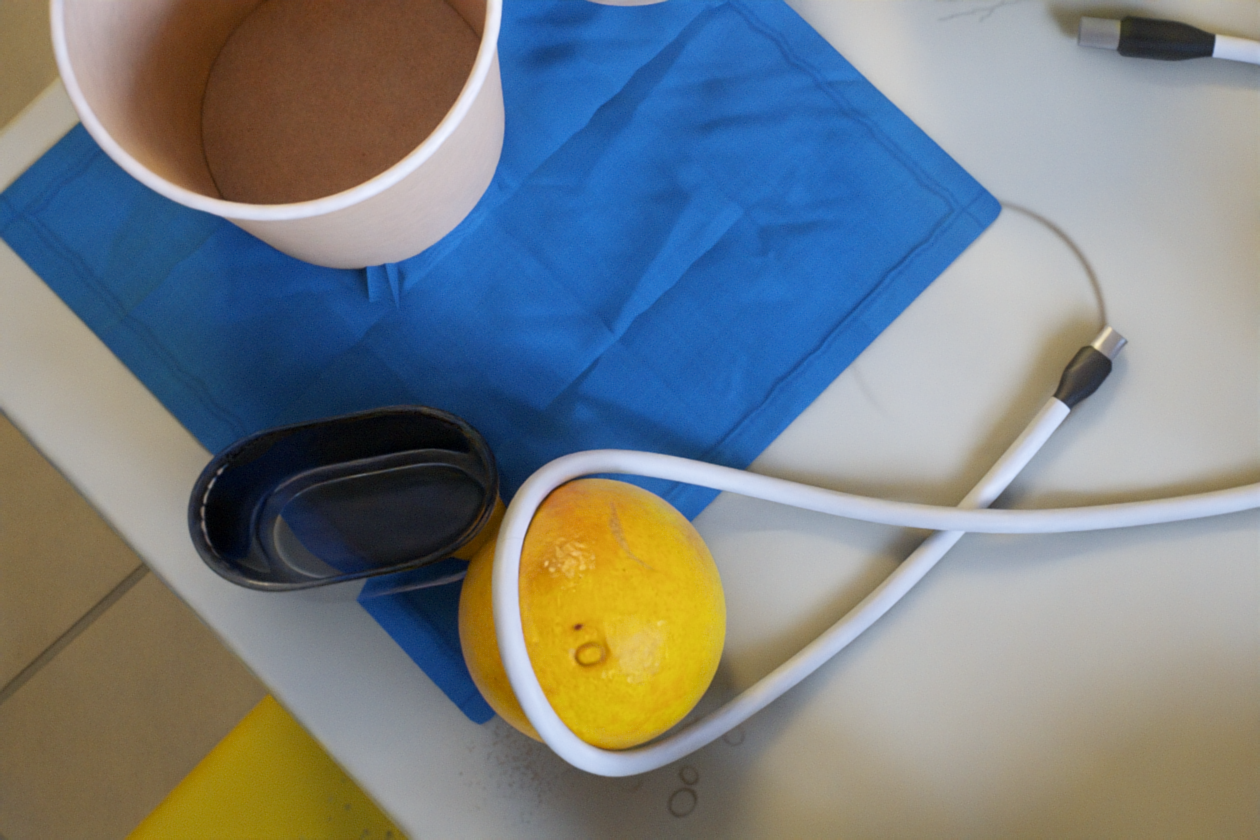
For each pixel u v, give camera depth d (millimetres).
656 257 755
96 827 1450
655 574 667
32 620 1474
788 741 729
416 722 731
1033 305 753
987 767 726
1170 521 740
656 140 762
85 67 646
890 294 753
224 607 738
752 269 755
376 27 760
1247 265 754
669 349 750
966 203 758
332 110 755
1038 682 731
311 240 689
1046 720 729
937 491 742
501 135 751
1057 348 750
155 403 750
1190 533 739
